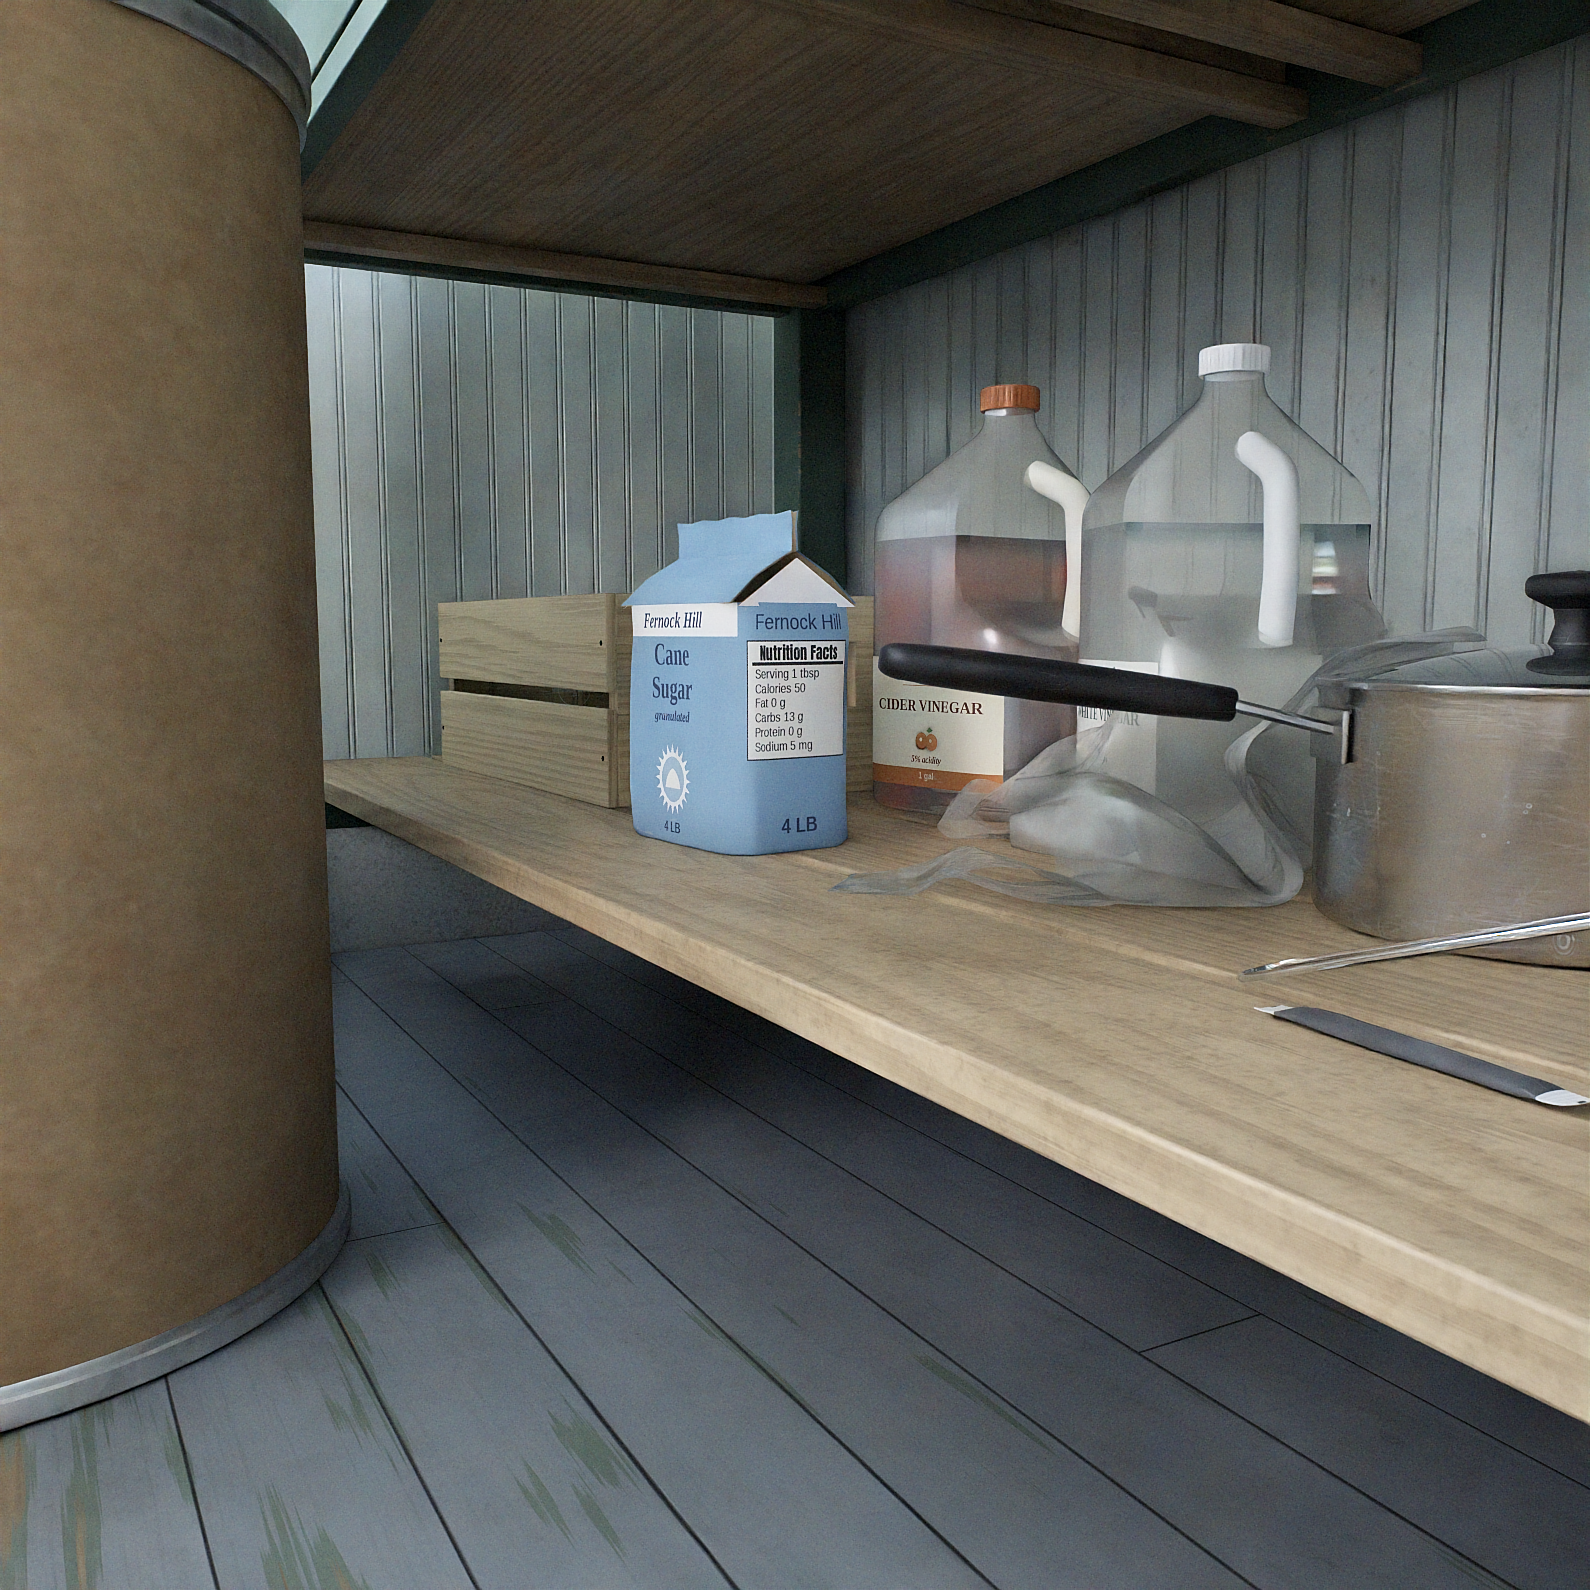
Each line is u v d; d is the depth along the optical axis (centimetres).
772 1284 78.3
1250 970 51.4
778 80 97.8
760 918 63.4
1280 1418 64.9
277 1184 75.3
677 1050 121.9
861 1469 61.0
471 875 165.7
